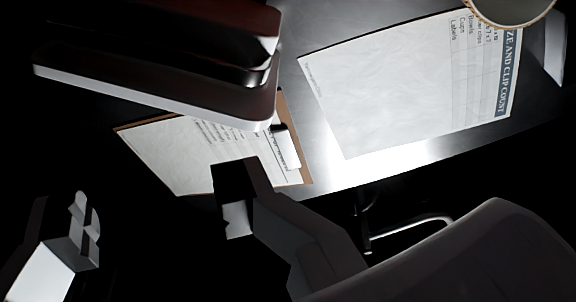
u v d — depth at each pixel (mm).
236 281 1467
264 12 224
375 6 258
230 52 181
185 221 1994
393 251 3226
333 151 438
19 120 909
